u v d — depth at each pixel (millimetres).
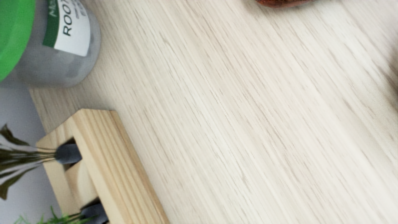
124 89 226
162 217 198
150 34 224
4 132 154
